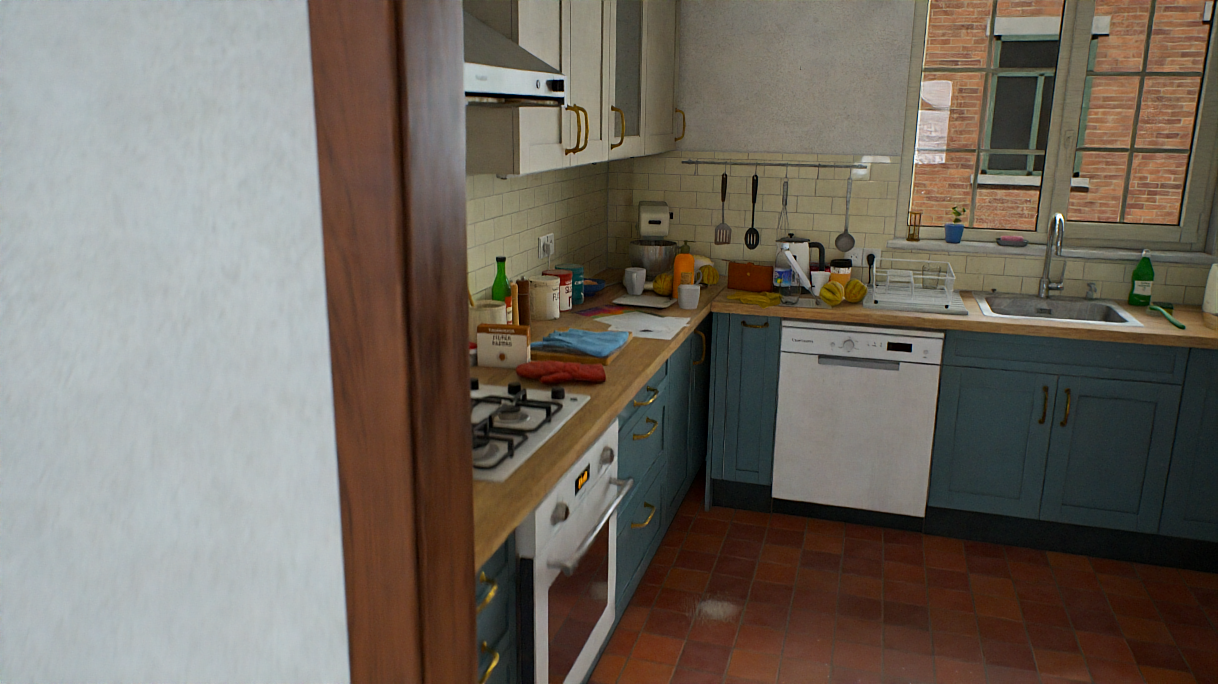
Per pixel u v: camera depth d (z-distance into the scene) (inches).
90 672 37.08
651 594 124.15
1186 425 126.14
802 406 141.01
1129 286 144.54
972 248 148.98
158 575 34.73
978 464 135.95
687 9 155.09
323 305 29.79
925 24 148.05
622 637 113.87
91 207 31.67
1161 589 127.16
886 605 122.10
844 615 119.52
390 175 27.31
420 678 31.79
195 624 34.75
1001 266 149.40
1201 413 125.24
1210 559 131.57
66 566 36.09
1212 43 136.50
